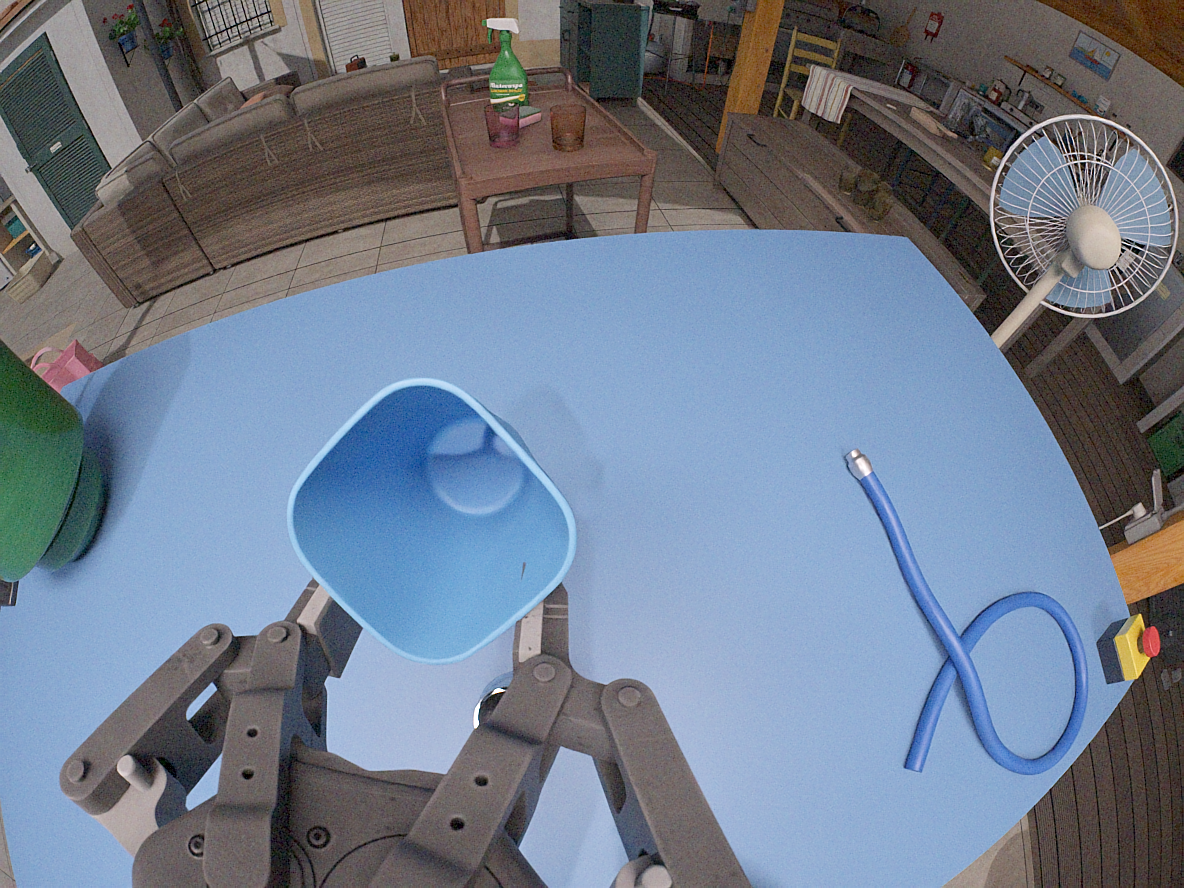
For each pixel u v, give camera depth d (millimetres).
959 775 263
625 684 88
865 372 501
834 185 1394
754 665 332
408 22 2726
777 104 2317
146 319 1576
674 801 62
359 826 50
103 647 274
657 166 2212
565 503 102
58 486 251
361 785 57
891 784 270
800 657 335
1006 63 1954
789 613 355
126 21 1077
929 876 213
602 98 2861
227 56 2234
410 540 147
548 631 107
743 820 265
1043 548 381
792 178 1487
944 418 473
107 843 158
